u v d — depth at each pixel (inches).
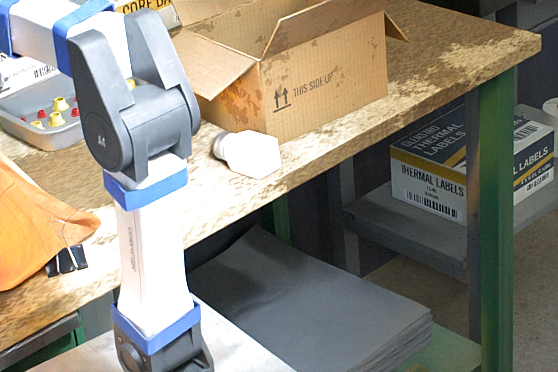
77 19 46.12
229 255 107.03
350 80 74.80
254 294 101.75
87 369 58.75
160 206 47.40
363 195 120.93
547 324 115.78
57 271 62.56
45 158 73.88
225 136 70.86
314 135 73.60
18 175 61.87
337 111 74.94
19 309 60.54
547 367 110.41
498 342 93.63
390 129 75.17
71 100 80.12
